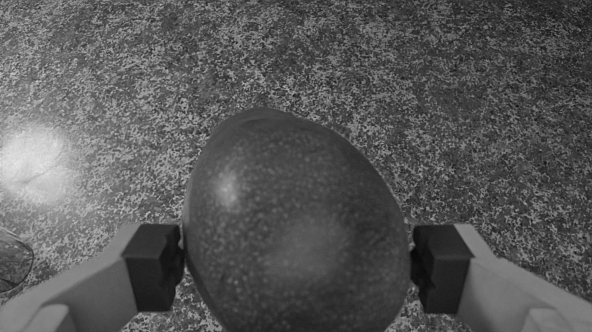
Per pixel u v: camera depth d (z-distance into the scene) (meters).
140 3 0.608
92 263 0.087
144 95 0.514
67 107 0.508
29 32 0.584
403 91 0.505
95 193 0.444
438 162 0.451
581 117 0.477
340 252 0.083
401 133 0.472
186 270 0.397
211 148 0.112
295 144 0.098
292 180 0.089
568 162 0.446
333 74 0.522
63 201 0.440
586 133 0.465
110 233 0.419
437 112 0.486
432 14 0.576
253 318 0.084
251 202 0.088
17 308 0.073
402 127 0.477
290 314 0.081
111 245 0.094
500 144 0.461
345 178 0.092
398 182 0.440
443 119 0.481
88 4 0.612
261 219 0.085
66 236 0.419
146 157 0.466
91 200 0.440
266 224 0.085
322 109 0.494
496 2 0.587
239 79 0.522
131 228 0.101
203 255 0.091
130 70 0.537
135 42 0.564
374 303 0.085
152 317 0.375
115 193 0.443
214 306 0.092
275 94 0.508
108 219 0.427
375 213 0.090
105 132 0.486
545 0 0.587
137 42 0.564
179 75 0.529
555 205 0.420
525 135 0.466
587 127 0.470
